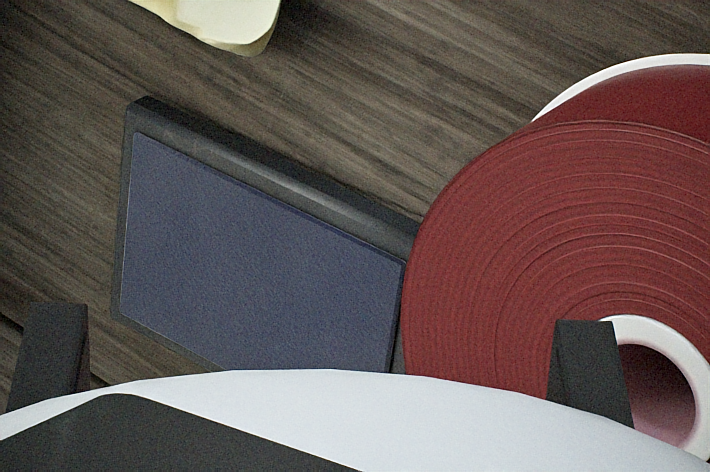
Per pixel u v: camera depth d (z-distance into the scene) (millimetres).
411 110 501
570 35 466
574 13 463
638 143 418
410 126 503
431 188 506
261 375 119
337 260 517
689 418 456
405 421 114
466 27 482
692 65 447
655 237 424
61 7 559
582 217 433
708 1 442
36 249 602
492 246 450
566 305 444
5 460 110
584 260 437
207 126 538
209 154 532
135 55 549
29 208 597
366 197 520
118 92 558
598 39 462
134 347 593
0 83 585
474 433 114
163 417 112
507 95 482
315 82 516
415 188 509
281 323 537
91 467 107
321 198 516
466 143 495
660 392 464
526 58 475
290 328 535
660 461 118
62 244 595
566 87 472
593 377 144
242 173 528
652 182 419
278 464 103
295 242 523
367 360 523
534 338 452
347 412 114
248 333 545
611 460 115
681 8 446
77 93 568
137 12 543
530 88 478
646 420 455
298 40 514
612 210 428
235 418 113
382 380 119
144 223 553
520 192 440
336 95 513
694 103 424
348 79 509
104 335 598
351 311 520
